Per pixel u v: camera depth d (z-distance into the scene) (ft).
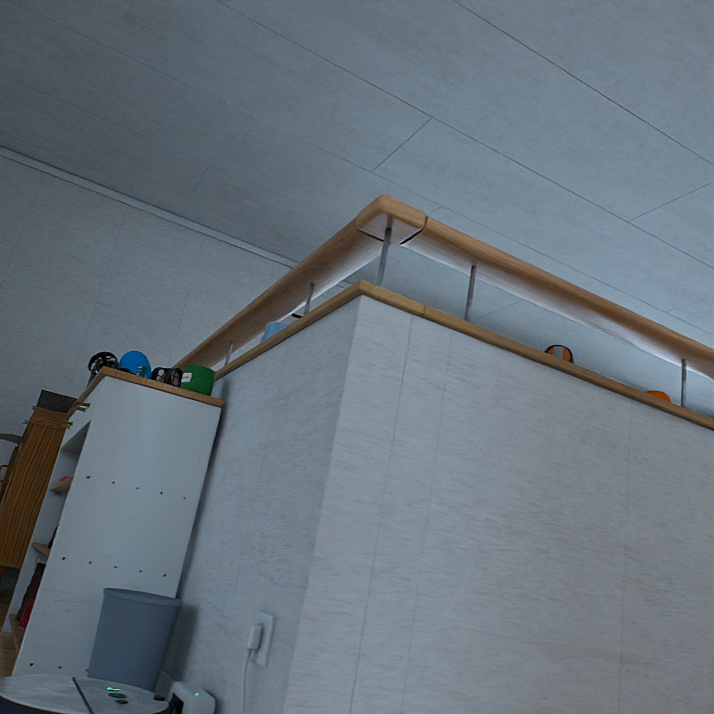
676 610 5.019
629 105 9.577
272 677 3.734
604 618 4.669
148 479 5.813
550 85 9.478
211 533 5.533
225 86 10.687
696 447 5.526
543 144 10.682
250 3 9.022
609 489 4.954
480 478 4.417
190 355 8.713
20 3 9.752
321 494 3.897
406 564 4.023
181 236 15.013
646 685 4.723
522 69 9.289
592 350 18.261
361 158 11.864
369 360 4.202
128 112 11.772
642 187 11.272
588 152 10.676
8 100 12.051
